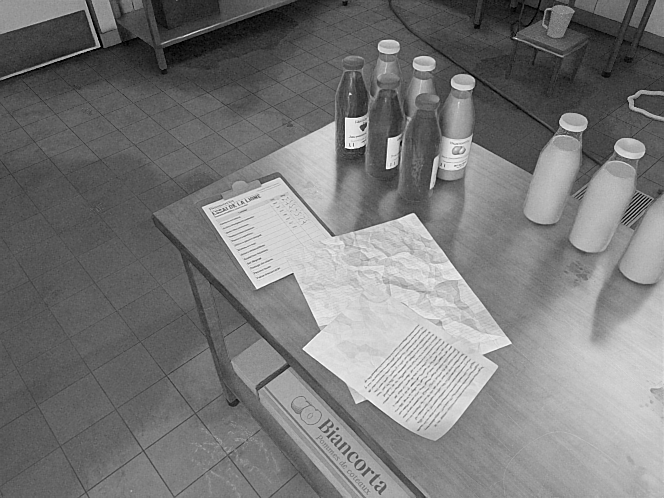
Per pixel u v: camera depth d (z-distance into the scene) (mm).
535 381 976
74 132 3099
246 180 1375
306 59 3681
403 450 890
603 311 1083
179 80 3497
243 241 1219
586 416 929
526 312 1083
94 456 1800
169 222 1269
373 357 1011
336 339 1039
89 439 1841
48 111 3253
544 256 1188
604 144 2989
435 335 1045
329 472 1497
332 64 3631
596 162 2872
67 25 3578
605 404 945
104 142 3030
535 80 3470
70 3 3520
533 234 1235
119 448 1818
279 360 1737
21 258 2422
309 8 4254
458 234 1236
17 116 3217
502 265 1170
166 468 1771
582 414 932
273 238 1225
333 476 1486
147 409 1915
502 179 1371
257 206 1300
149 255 2430
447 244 1215
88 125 3147
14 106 3293
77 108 3274
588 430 912
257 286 1128
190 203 1315
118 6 3652
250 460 1788
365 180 1372
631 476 859
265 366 1722
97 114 3227
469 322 1066
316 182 1368
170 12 3496
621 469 867
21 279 2337
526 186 1352
